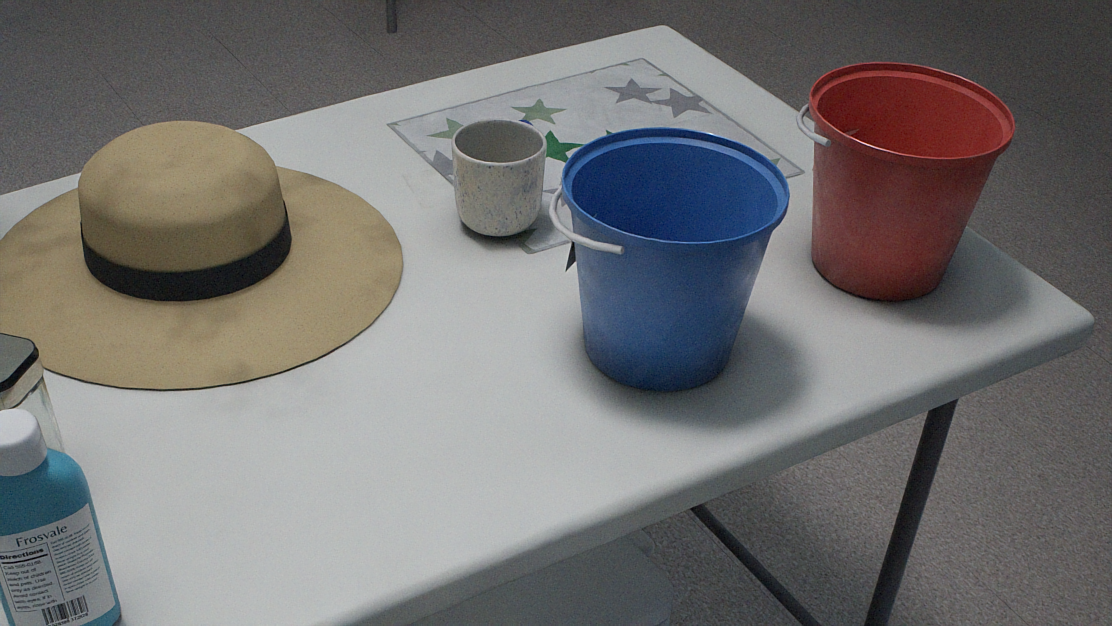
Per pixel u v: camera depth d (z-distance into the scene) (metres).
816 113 1.136
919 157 1.089
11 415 0.823
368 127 1.431
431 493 1.043
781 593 1.690
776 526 2.102
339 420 1.101
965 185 1.126
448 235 1.288
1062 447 2.244
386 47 3.210
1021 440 2.254
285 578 0.981
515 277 1.241
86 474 1.054
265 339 1.158
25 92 3.056
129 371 1.132
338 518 1.023
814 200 1.215
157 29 3.280
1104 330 2.476
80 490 0.858
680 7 3.395
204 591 0.971
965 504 2.144
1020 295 1.240
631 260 1.023
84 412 1.105
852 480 2.177
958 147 1.216
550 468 1.064
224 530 1.013
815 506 2.134
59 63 3.156
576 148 1.403
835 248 1.208
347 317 1.185
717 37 3.277
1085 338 1.233
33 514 0.844
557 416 1.107
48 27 3.296
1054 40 3.338
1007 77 3.179
